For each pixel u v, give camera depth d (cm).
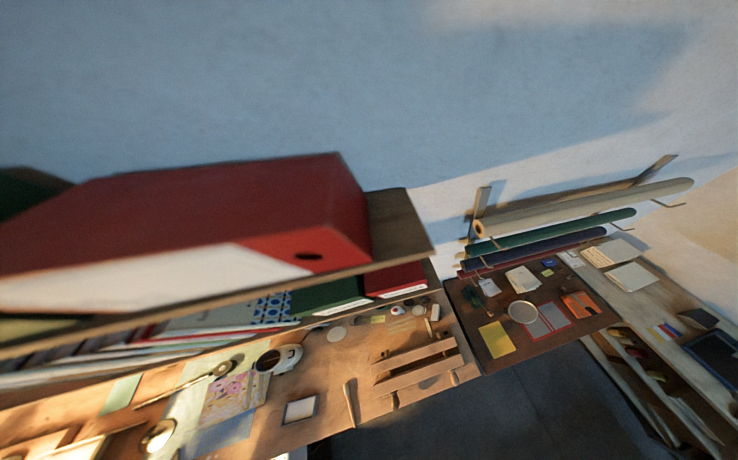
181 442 71.6
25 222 14.2
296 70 17.7
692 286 116.5
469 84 23.0
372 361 90.2
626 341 123.5
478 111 26.4
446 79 21.8
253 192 17.2
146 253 12.1
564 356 160.4
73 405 78.8
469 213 52.4
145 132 18.5
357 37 16.9
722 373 86.2
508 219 44.3
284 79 18.0
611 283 122.3
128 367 36.3
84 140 17.8
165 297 17.3
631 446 124.5
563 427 130.6
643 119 38.0
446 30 18.2
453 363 82.3
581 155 43.0
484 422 132.2
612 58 25.2
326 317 45.7
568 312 108.9
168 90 16.5
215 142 20.9
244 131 20.7
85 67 14.3
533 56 22.3
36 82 14.3
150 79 15.7
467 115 26.5
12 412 77.3
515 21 19.0
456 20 17.7
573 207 48.2
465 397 141.5
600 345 152.5
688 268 115.0
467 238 69.1
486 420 132.9
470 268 73.7
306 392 82.1
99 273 12.3
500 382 147.9
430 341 96.4
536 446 124.3
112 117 17.0
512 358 92.8
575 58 23.8
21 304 13.1
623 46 24.2
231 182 18.4
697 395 104.2
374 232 26.2
